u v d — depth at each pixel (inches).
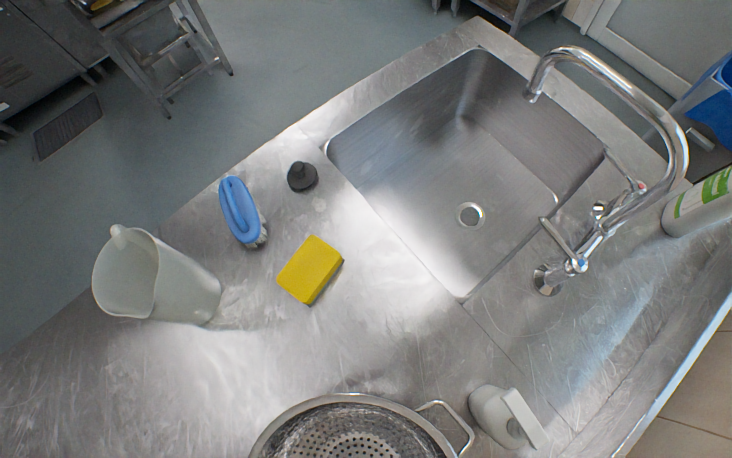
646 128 65.46
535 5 69.26
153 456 18.42
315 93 72.24
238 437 18.93
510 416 14.22
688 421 15.77
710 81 32.06
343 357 20.75
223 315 22.04
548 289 21.11
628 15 65.57
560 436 17.97
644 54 67.78
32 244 62.49
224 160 67.00
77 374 20.58
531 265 22.29
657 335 19.56
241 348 21.16
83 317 22.24
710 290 18.37
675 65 64.02
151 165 68.11
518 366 19.88
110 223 63.23
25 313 56.34
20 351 21.38
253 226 22.52
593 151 27.22
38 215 65.39
